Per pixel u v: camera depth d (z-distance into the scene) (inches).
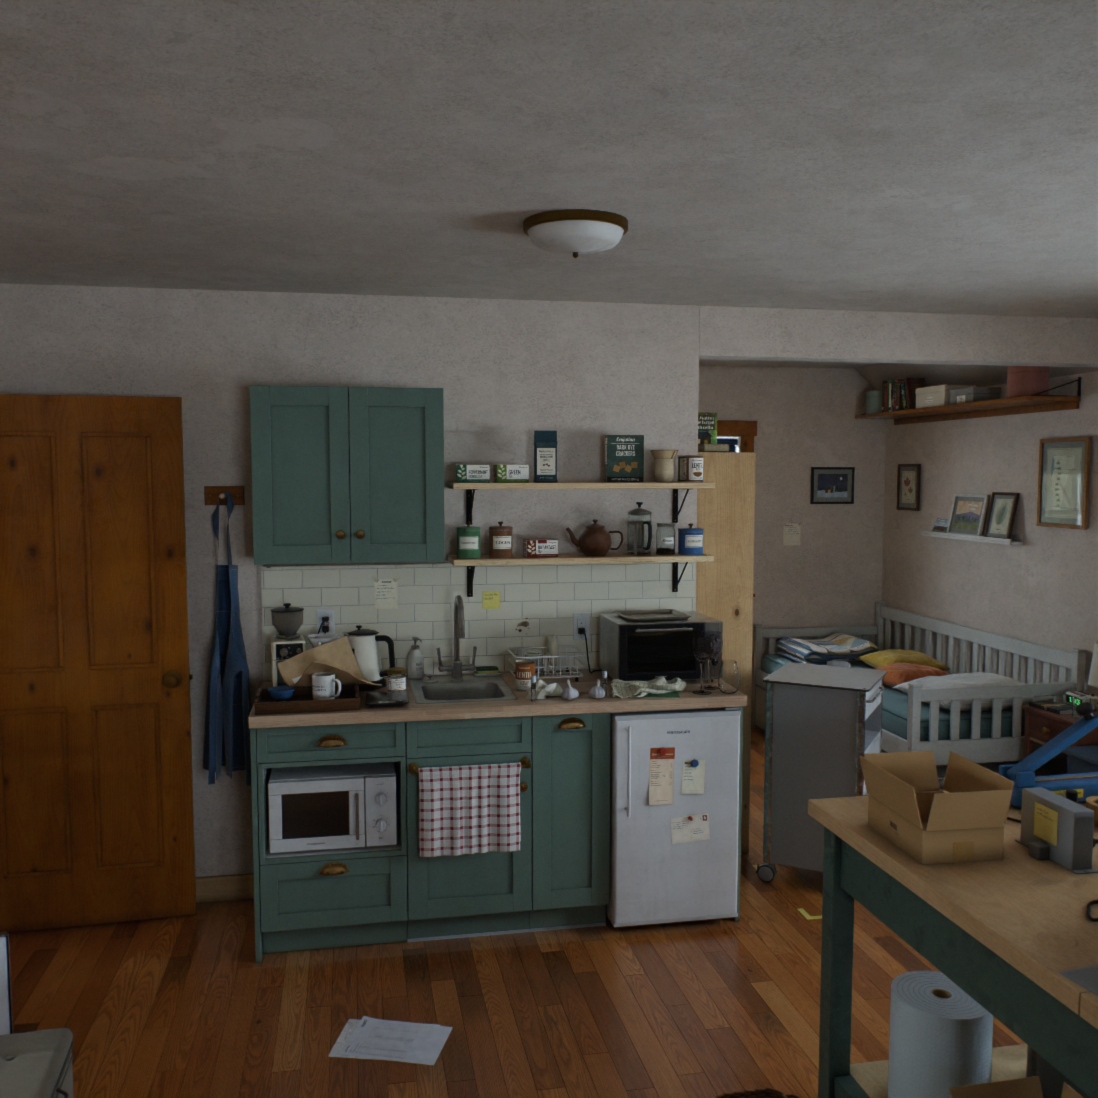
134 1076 115.53
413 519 151.82
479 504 165.90
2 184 98.79
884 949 146.33
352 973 139.31
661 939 149.45
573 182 98.15
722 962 142.42
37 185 99.13
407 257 132.23
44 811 150.82
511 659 168.55
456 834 143.31
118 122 81.34
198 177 96.46
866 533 277.18
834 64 69.83
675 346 169.88
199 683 159.96
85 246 125.78
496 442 165.61
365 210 108.59
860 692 160.58
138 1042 122.51
